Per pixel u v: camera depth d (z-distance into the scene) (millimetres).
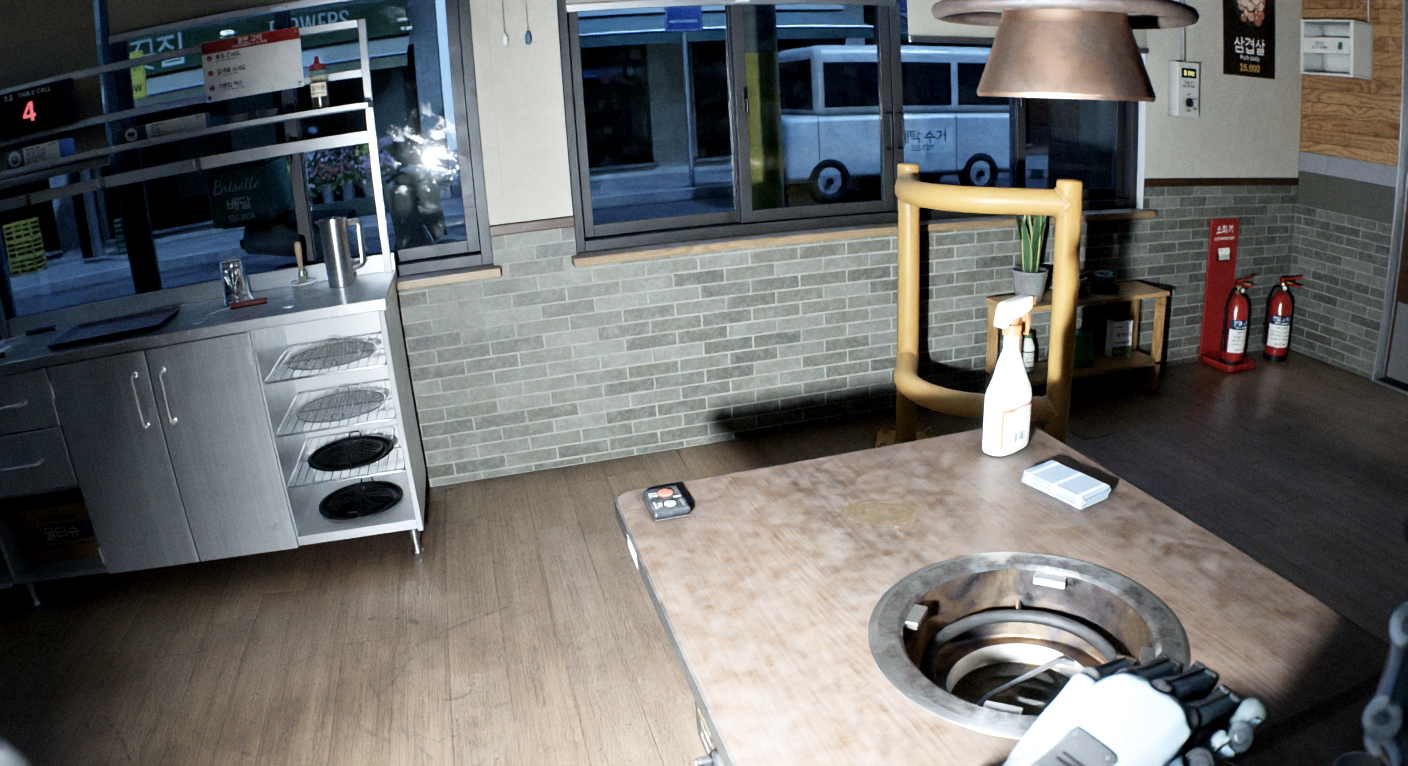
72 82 2302
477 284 3088
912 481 1428
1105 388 3875
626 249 3196
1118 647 1072
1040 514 1287
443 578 2617
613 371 3333
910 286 3121
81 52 2378
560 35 2932
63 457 2285
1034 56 736
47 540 2455
